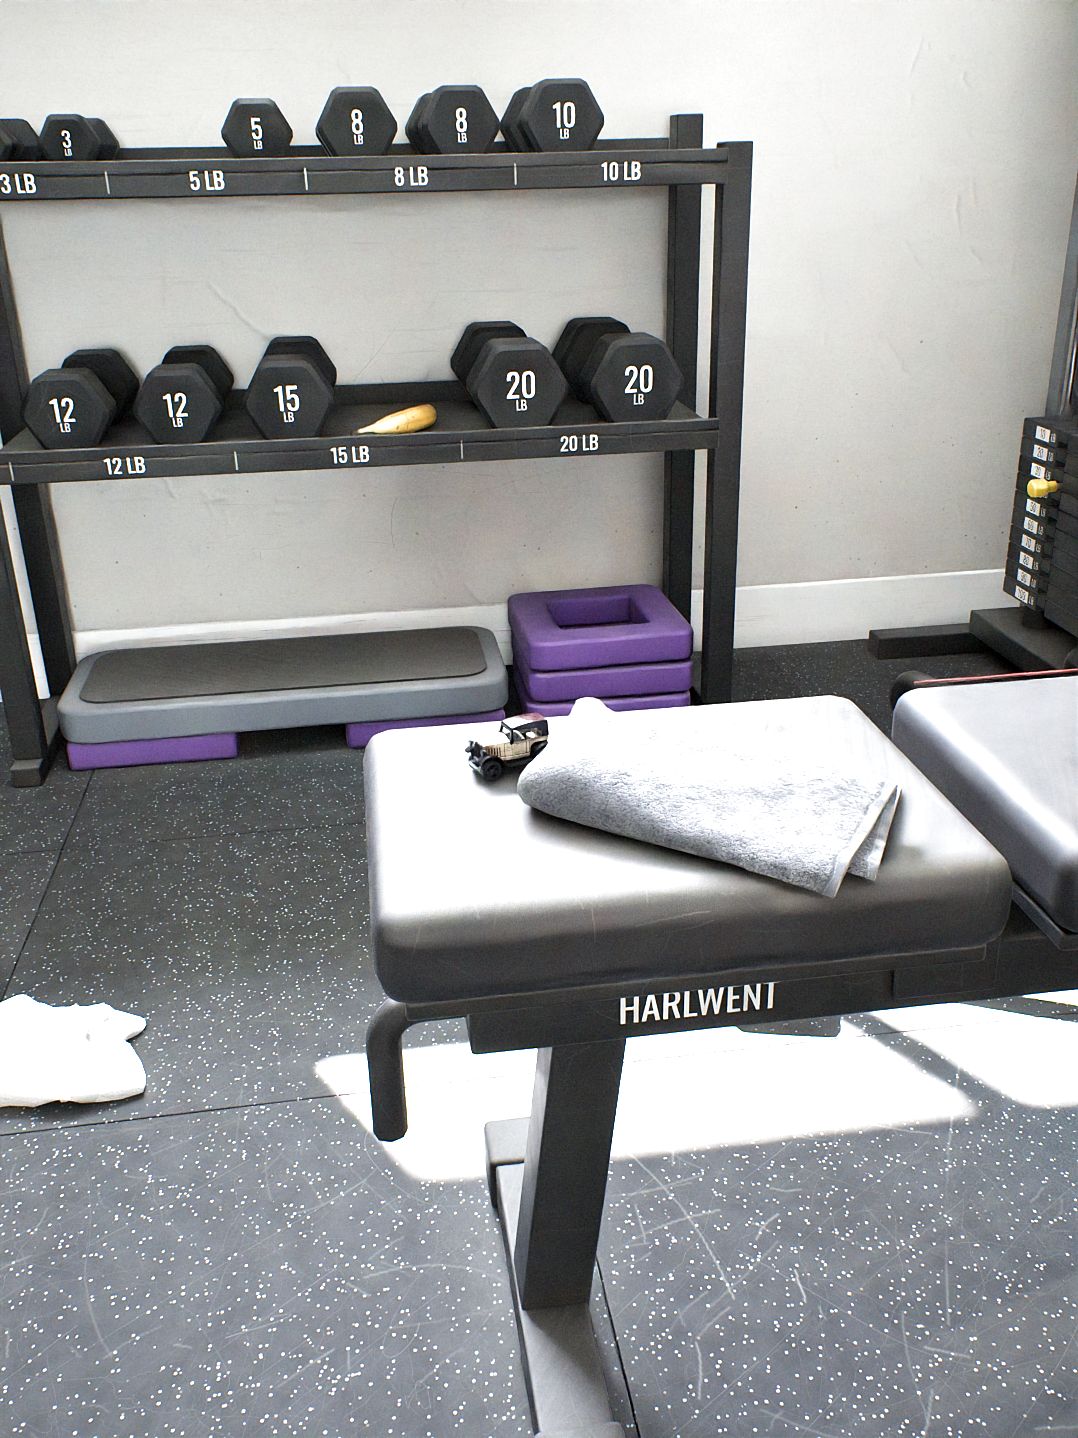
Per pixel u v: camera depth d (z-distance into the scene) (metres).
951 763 0.871
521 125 1.676
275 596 2.187
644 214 2.039
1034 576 2.068
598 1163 0.896
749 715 0.914
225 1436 0.907
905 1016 1.325
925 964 0.752
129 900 1.570
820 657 2.276
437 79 1.925
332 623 2.205
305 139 1.929
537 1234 0.913
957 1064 1.255
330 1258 1.050
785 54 1.981
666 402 1.805
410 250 2.009
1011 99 2.055
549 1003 0.724
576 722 0.800
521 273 2.046
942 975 0.861
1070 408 2.018
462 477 2.156
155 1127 1.198
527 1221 0.926
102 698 1.897
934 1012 1.331
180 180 1.597
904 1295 1.004
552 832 0.761
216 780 1.872
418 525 2.176
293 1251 1.057
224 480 2.101
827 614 2.334
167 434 1.745
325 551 2.170
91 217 1.928
